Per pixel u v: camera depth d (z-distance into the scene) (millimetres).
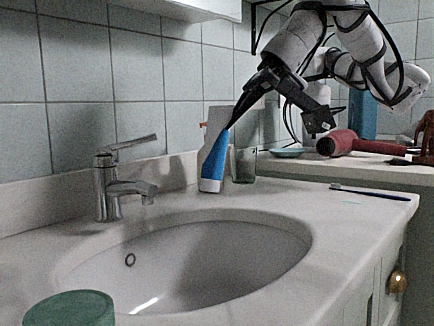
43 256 546
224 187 972
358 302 582
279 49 669
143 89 870
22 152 659
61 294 331
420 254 905
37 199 667
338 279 457
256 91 649
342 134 1121
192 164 1003
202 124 890
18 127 650
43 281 467
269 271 762
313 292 427
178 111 972
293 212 738
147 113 886
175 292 764
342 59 1075
